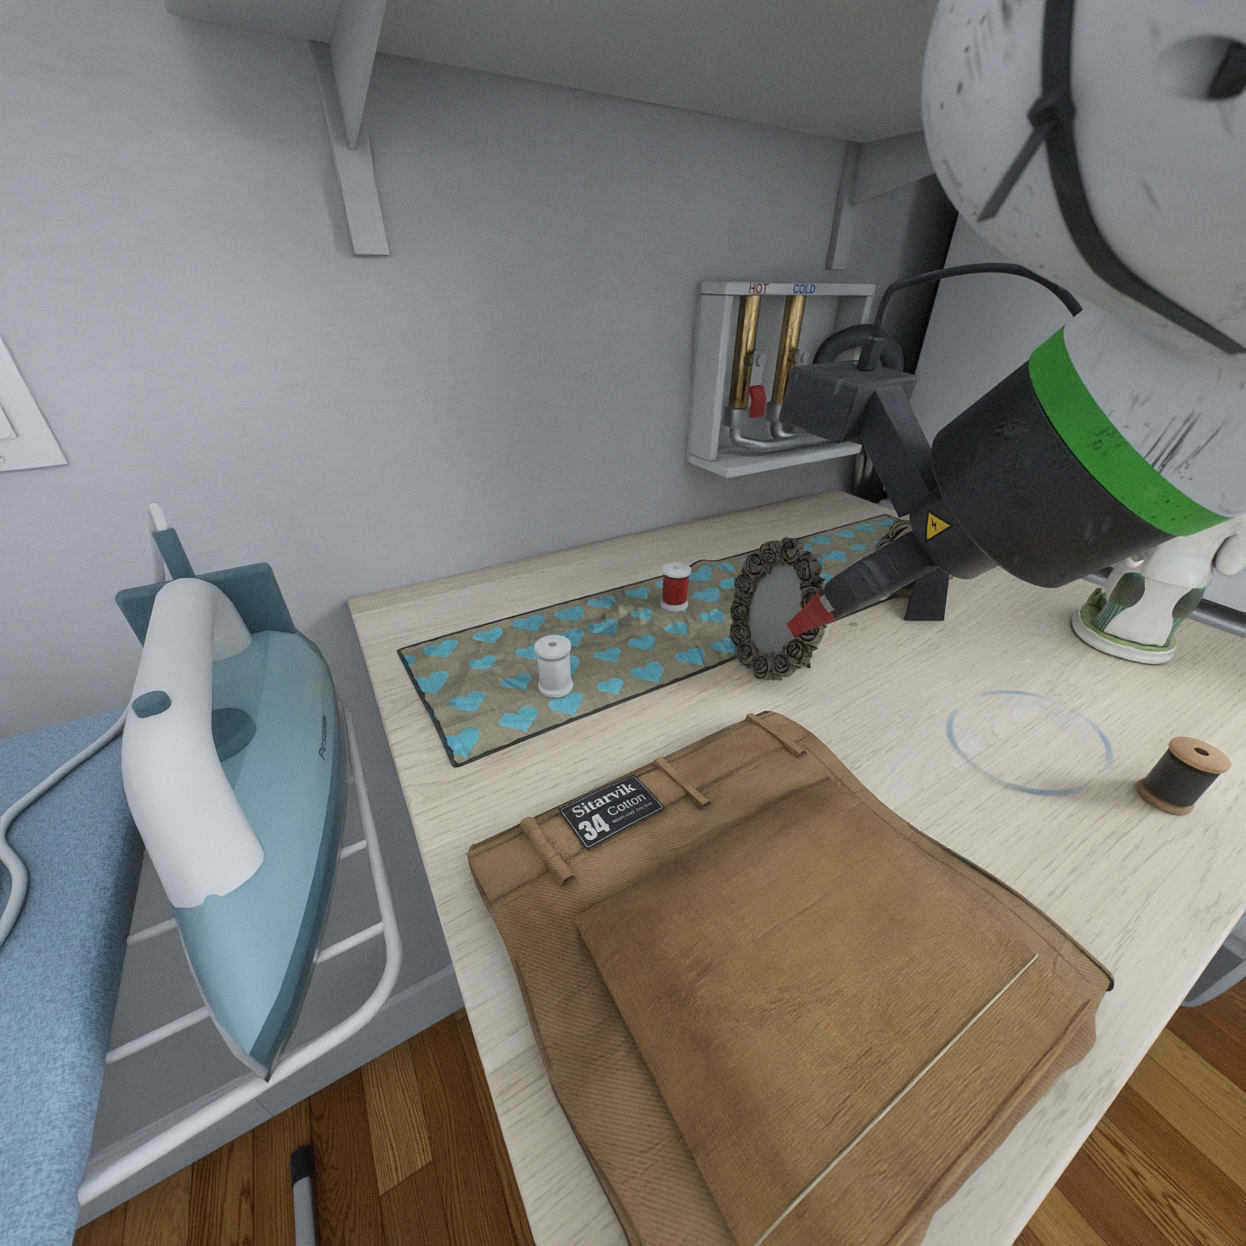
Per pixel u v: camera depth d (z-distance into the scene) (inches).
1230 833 12.75
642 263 21.66
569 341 21.65
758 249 23.98
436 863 11.93
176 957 25.85
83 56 12.63
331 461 19.33
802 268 25.62
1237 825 12.95
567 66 15.63
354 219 16.19
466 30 13.44
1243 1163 33.08
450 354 19.67
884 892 9.39
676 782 12.79
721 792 12.71
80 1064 8.97
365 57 11.56
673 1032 7.81
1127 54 3.65
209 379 16.57
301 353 17.43
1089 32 3.77
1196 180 3.82
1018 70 4.22
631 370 23.61
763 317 25.47
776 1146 6.61
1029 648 19.29
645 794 12.43
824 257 25.96
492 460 22.33
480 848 11.57
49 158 13.08
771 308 25.47
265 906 9.83
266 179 15.16
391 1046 37.68
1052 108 4.00
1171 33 3.43
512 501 23.66
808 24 12.91
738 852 10.05
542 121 17.79
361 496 20.40
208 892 9.16
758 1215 6.37
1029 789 13.81
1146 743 15.29
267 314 16.55
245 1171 32.46
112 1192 30.31
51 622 17.37
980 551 10.65
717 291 22.34
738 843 10.38
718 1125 6.99
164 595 12.15
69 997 9.63
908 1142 6.64
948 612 21.38
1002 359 25.14
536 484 23.86
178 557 13.02
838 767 13.52
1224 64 3.39
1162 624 18.00
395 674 17.65
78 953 10.25
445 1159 33.06
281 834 10.92
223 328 16.18
